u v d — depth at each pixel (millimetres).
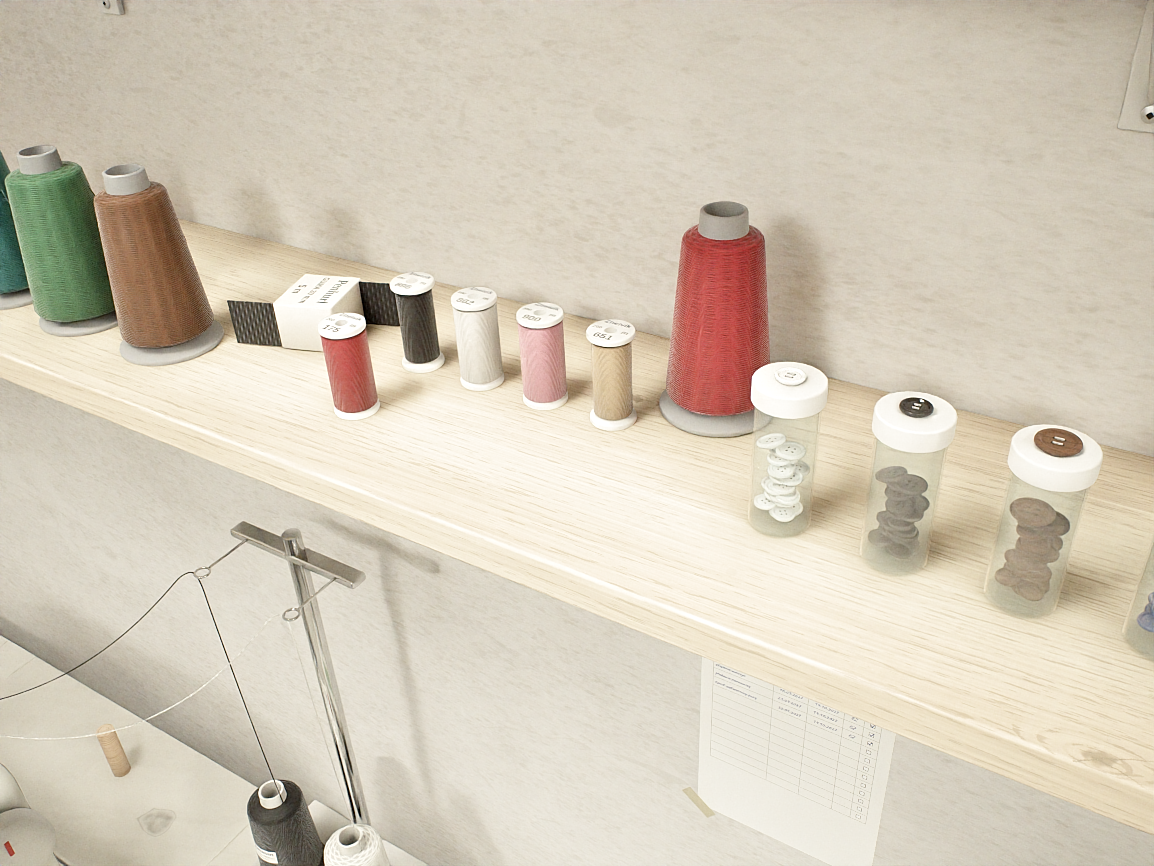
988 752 394
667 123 586
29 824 935
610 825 975
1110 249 493
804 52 525
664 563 476
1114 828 660
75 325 697
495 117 647
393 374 633
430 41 646
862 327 583
